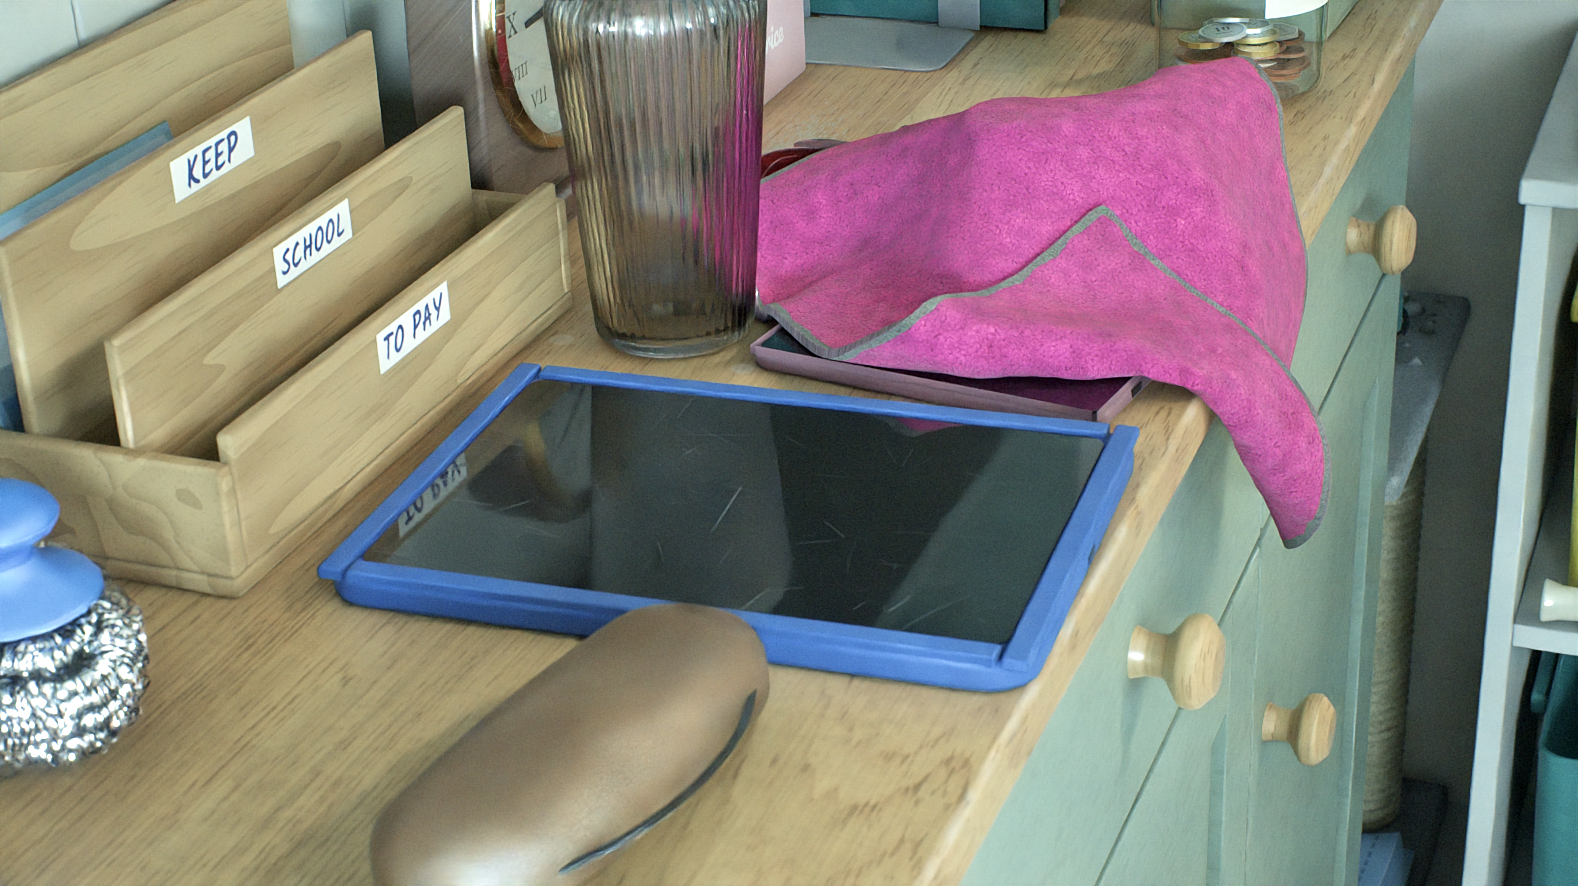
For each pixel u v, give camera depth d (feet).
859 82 4.551
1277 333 3.689
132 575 3.007
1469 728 7.445
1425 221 6.853
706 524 3.001
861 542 2.947
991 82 4.524
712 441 3.196
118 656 2.646
